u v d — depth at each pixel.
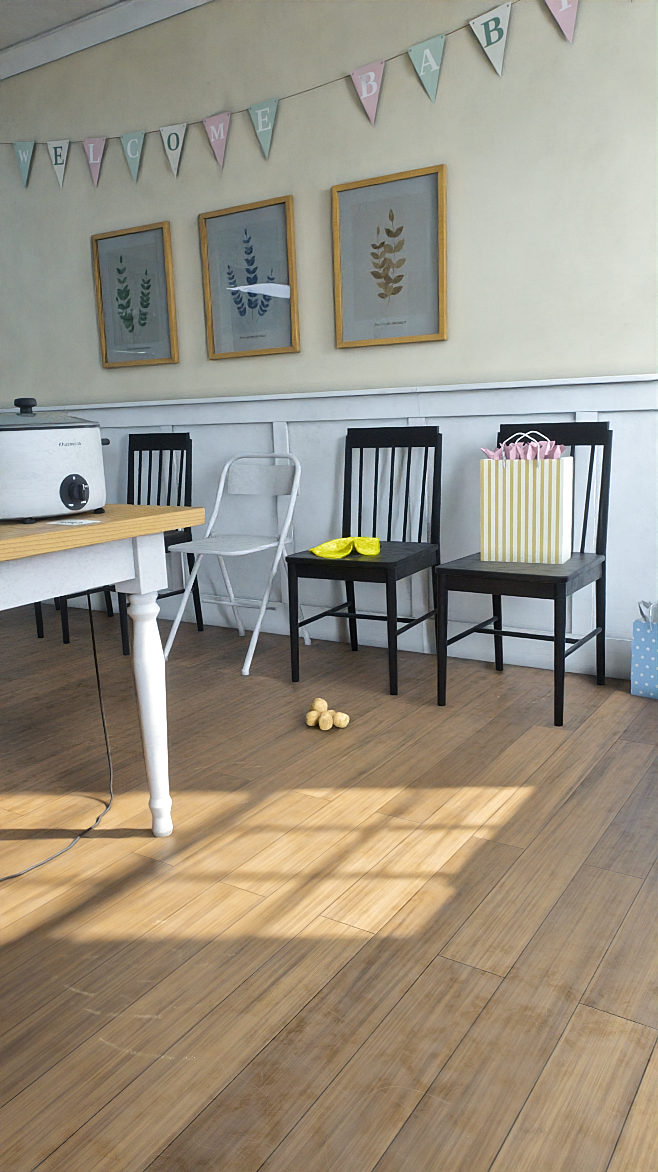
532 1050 1.282
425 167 3.005
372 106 3.081
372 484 3.390
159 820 1.970
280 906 1.681
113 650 3.609
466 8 2.852
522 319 2.950
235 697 2.944
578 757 2.338
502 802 2.088
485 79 2.863
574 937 1.549
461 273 3.035
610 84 2.664
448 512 3.236
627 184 2.692
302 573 2.998
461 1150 1.114
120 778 2.312
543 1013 1.359
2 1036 1.353
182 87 3.516
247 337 3.569
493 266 2.969
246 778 2.281
